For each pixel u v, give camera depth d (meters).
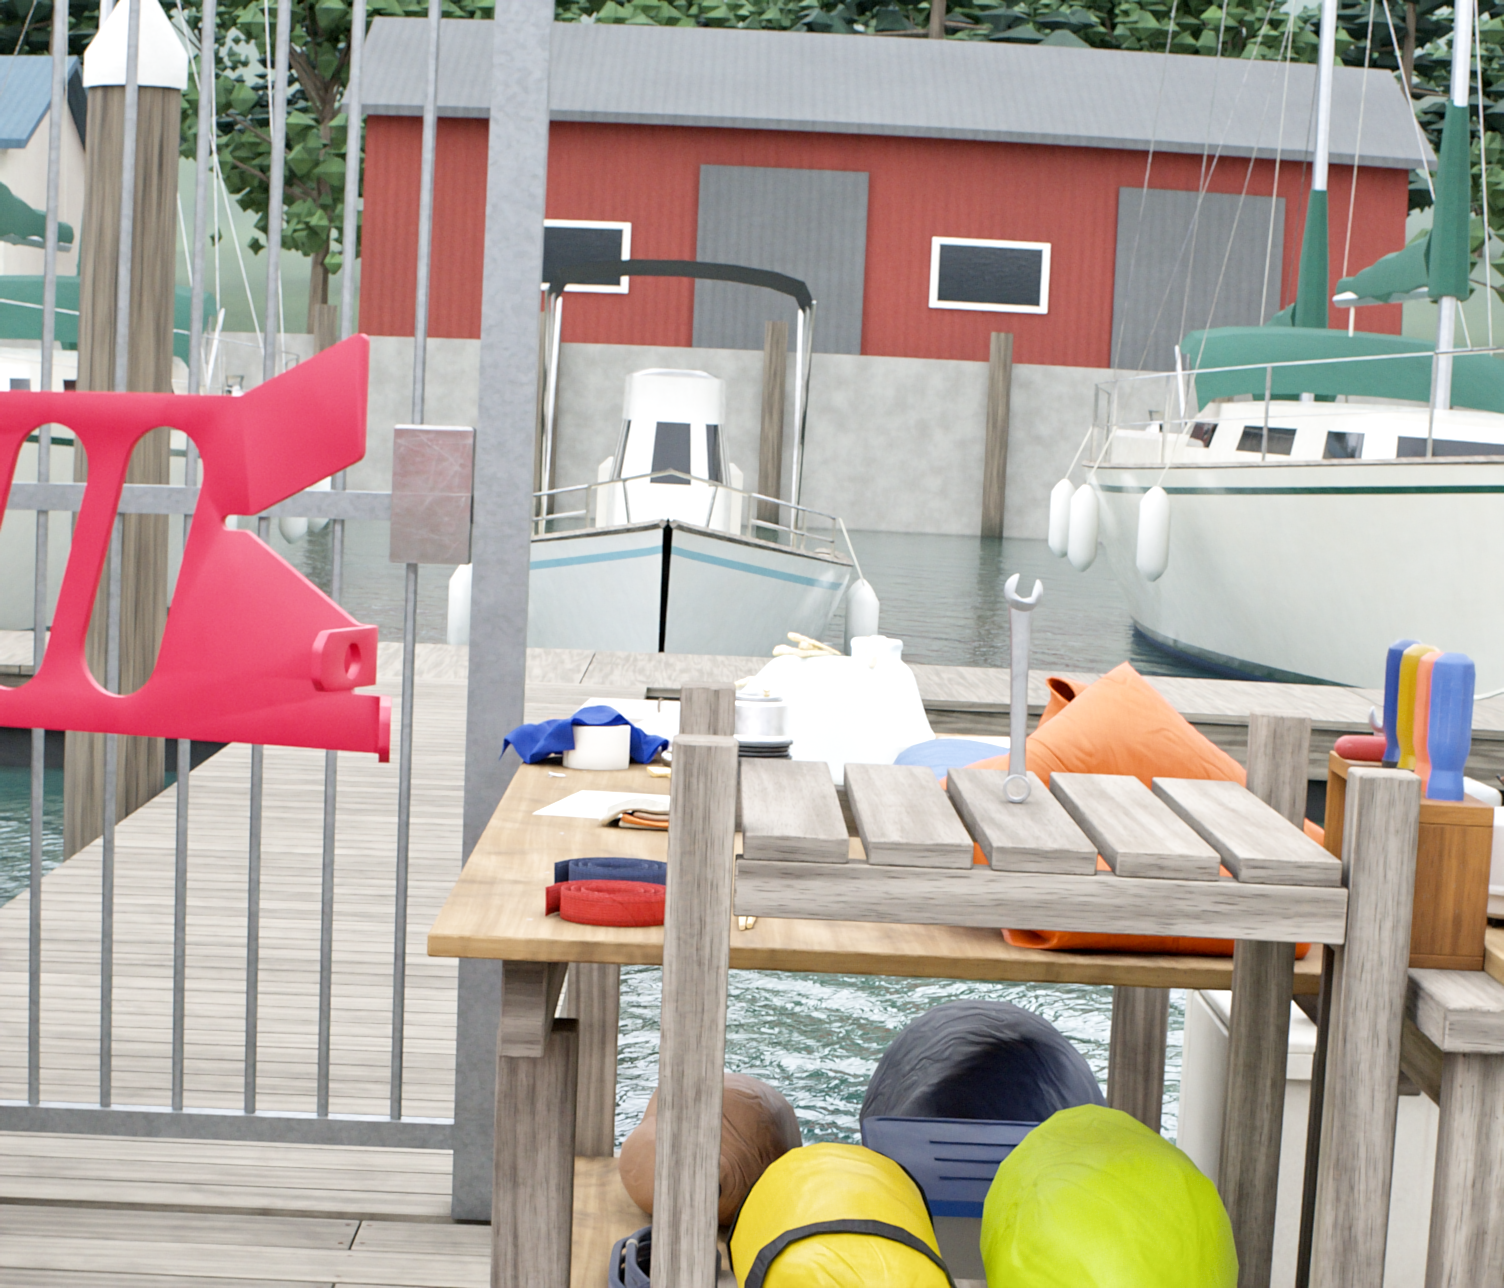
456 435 5.050
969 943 2.986
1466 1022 2.295
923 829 2.410
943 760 3.525
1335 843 2.771
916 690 4.099
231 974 7.341
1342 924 2.361
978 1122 3.943
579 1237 4.277
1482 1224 2.354
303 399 2.257
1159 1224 2.527
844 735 4.078
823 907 2.352
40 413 2.326
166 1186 5.408
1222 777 3.025
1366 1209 2.401
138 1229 5.133
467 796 5.163
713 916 2.352
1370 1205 2.401
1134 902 2.355
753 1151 4.303
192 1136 5.279
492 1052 5.241
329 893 5.220
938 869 2.350
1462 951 2.437
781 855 2.346
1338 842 2.771
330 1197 5.389
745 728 3.891
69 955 7.491
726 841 2.342
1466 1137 2.341
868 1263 2.489
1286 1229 4.605
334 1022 6.848
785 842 2.344
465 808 5.166
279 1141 5.283
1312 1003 3.330
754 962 2.915
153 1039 6.590
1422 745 2.492
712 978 2.361
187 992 7.106
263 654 2.299
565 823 3.674
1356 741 2.651
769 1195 2.692
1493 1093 2.335
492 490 5.073
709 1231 2.396
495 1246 3.145
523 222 4.994
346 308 5.046
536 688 14.622
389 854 9.302
